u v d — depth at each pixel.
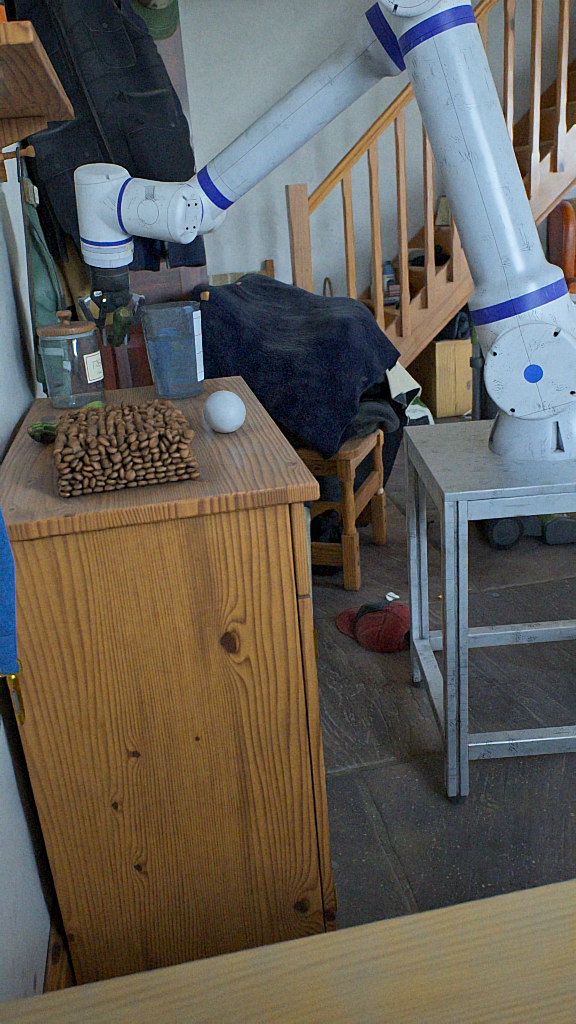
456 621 1.498
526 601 2.416
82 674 1.044
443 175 1.296
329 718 1.944
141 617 1.033
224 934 1.229
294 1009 0.553
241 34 4.407
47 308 1.644
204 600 1.041
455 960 0.578
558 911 0.610
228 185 1.549
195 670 1.072
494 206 1.266
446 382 4.406
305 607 1.074
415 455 1.706
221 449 1.173
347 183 3.879
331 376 2.341
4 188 1.777
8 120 1.359
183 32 4.354
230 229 4.725
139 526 0.993
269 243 4.790
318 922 1.255
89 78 2.035
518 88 4.759
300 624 1.081
